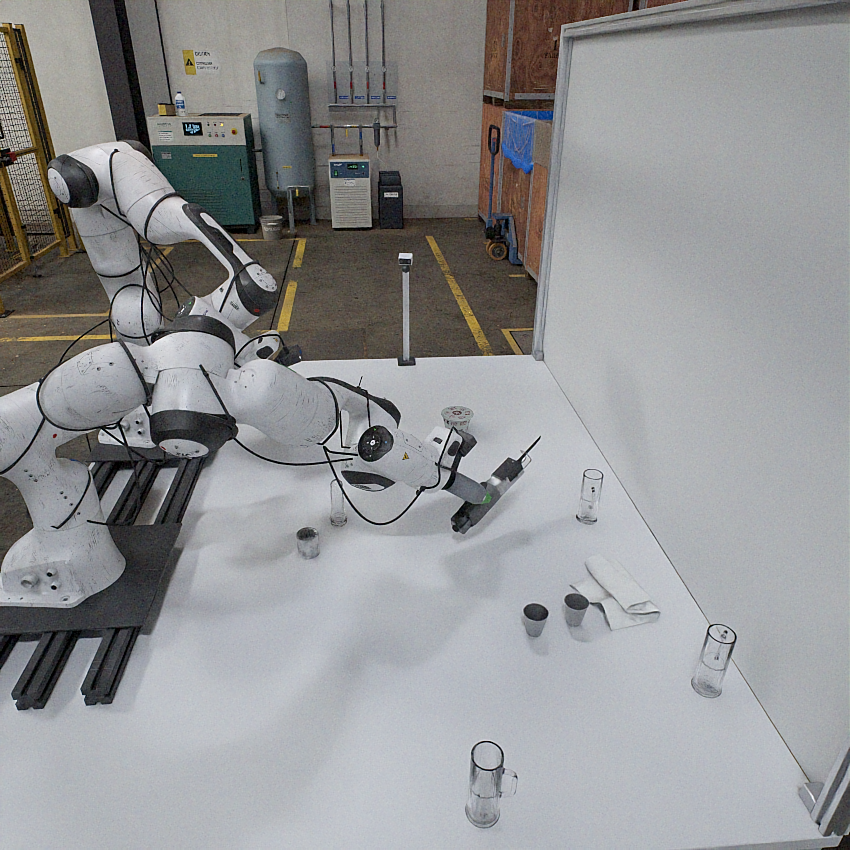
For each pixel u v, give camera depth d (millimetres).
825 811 897
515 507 1553
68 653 1151
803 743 974
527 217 6151
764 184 1019
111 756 990
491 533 1466
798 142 937
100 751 997
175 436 923
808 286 926
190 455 960
